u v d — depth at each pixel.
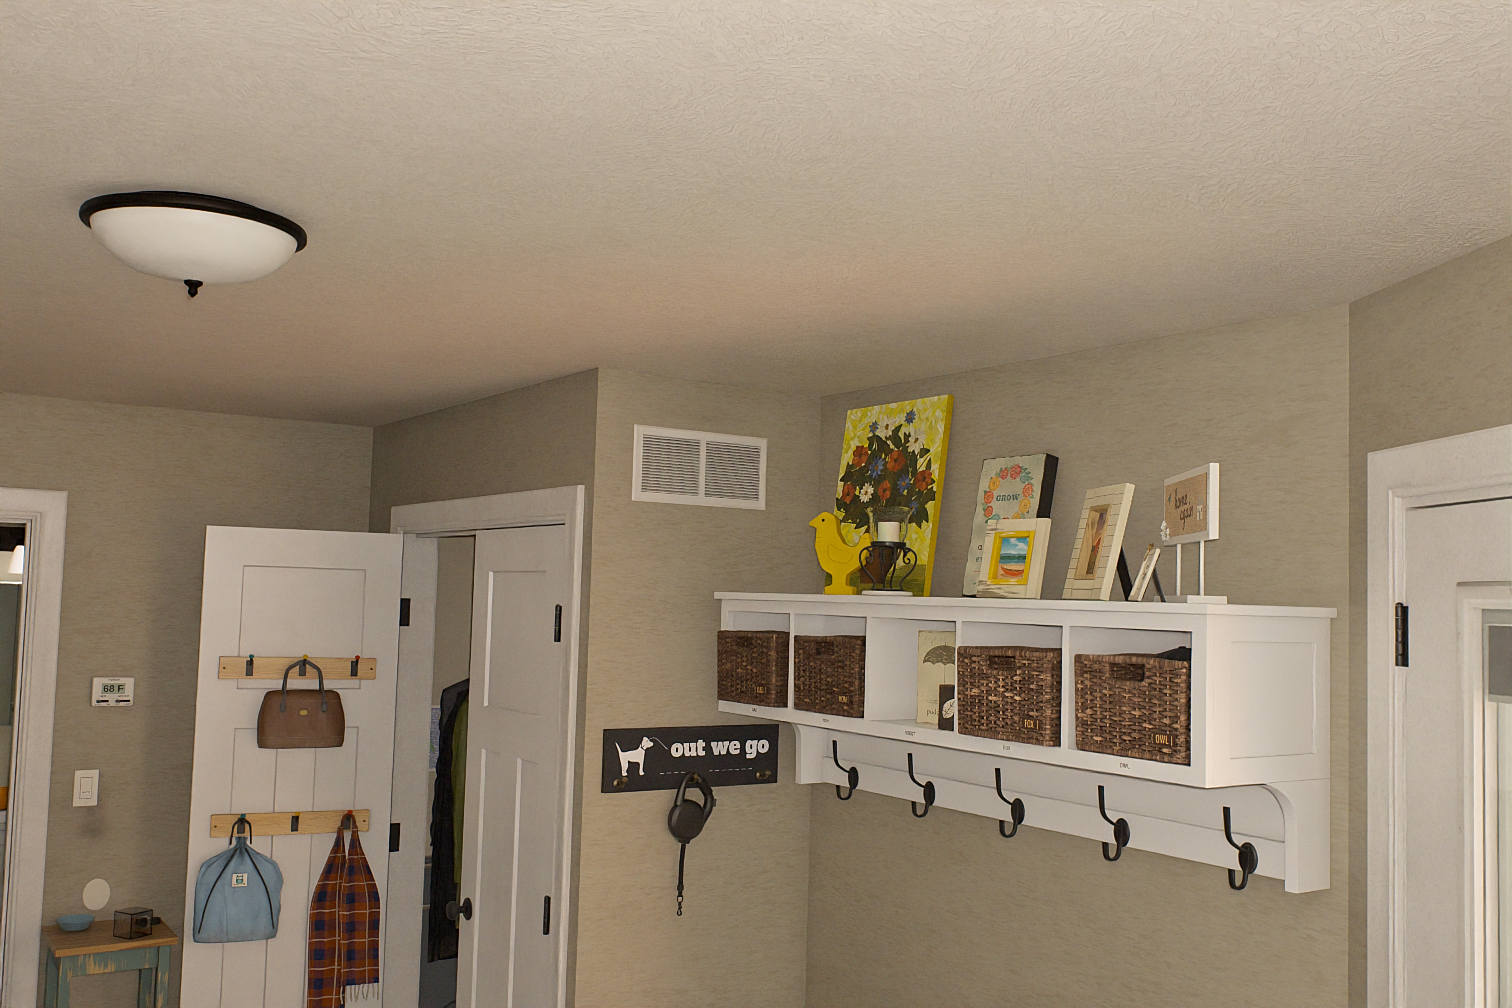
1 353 3.531
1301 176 1.794
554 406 3.674
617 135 1.713
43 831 4.276
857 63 1.461
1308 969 2.500
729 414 3.686
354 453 4.884
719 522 3.656
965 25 1.357
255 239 2.059
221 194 2.025
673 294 2.607
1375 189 1.839
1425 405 2.249
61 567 4.332
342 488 4.856
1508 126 1.590
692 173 1.858
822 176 1.854
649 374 3.553
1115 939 2.874
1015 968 3.107
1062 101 1.553
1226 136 1.651
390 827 4.525
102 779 4.391
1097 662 2.501
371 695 4.467
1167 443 2.839
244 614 4.332
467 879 3.972
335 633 4.441
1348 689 2.468
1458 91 1.489
